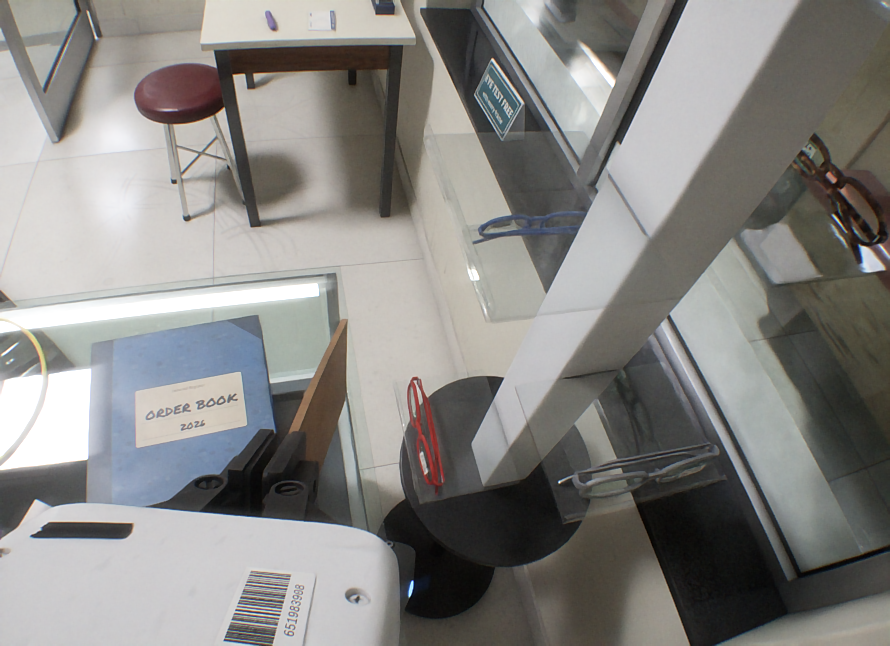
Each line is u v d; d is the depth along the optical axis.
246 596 0.097
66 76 2.239
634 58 0.875
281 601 0.098
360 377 1.673
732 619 0.664
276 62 1.468
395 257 1.983
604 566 0.913
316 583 0.106
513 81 1.373
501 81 1.195
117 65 2.519
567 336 0.436
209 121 2.319
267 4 1.493
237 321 0.637
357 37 1.427
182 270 1.825
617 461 0.399
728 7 0.226
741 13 0.219
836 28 0.202
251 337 0.627
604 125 0.998
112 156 2.120
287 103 2.461
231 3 1.477
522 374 0.544
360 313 1.815
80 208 1.934
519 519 0.724
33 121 2.205
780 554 0.698
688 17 0.253
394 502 1.462
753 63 0.219
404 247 2.018
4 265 1.740
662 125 0.288
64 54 2.217
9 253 1.773
